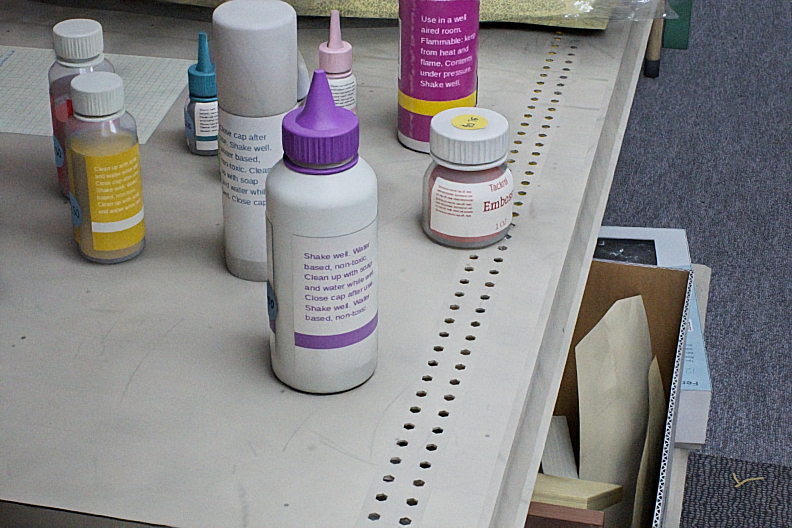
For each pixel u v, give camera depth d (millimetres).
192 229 853
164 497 657
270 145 769
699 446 1578
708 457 1844
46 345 754
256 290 799
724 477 1812
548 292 799
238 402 715
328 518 646
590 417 1362
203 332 765
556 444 1407
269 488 662
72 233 848
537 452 735
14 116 973
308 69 1039
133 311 781
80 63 842
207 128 917
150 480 666
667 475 1279
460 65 907
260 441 690
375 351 727
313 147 667
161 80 1021
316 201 671
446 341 760
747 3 3097
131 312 780
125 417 705
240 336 762
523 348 755
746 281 2187
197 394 720
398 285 804
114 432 695
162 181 901
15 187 893
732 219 2340
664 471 1130
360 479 668
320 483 665
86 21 850
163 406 712
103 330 766
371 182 685
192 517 646
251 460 679
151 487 662
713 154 2526
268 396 720
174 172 910
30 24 1102
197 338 761
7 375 732
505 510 685
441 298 794
